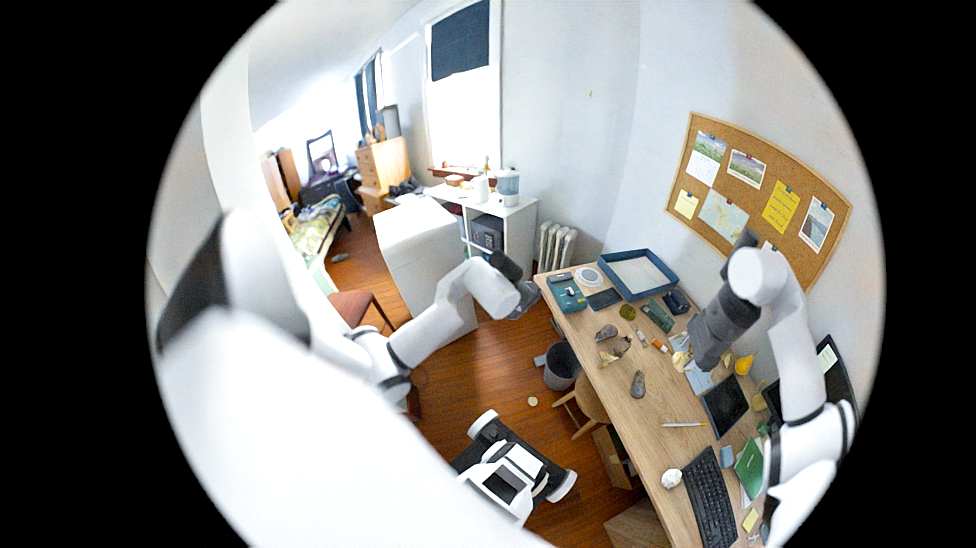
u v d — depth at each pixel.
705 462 0.285
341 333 0.576
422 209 1.036
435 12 0.637
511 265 0.391
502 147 1.362
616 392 0.506
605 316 0.701
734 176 0.415
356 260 2.165
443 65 1.081
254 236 0.068
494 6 0.533
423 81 1.253
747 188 0.380
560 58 0.718
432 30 0.823
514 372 1.306
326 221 1.992
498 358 1.377
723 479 0.219
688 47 0.256
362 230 2.727
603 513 0.635
